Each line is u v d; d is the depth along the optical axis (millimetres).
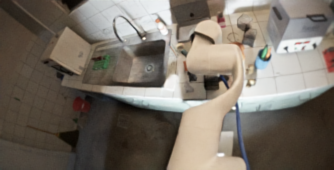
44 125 1634
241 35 692
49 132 1617
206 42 305
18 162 892
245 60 612
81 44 1412
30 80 1583
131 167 1318
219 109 198
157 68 1144
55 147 1679
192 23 916
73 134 1934
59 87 2037
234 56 241
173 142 1287
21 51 1488
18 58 1437
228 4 748
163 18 1022
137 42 1157
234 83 207
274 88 451
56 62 1140
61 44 1191
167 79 792
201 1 792
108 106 2049
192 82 728
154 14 1002
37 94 1653
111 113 1944
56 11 1134
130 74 1270
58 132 1824
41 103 1685
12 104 1240
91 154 1688
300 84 359
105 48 1390
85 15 1143
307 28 286
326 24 199
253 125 936
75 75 1463
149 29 1170
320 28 237
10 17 1299
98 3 986
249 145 853
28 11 1176
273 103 615
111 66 1184
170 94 760
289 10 315
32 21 1368
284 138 654
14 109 1251
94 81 1196
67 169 1542
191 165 152
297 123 627
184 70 794
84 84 1266
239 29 717
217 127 186
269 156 660
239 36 697
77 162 1710
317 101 539
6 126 1053
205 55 279
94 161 1590
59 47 1169
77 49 1360
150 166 1232
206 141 171
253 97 507
